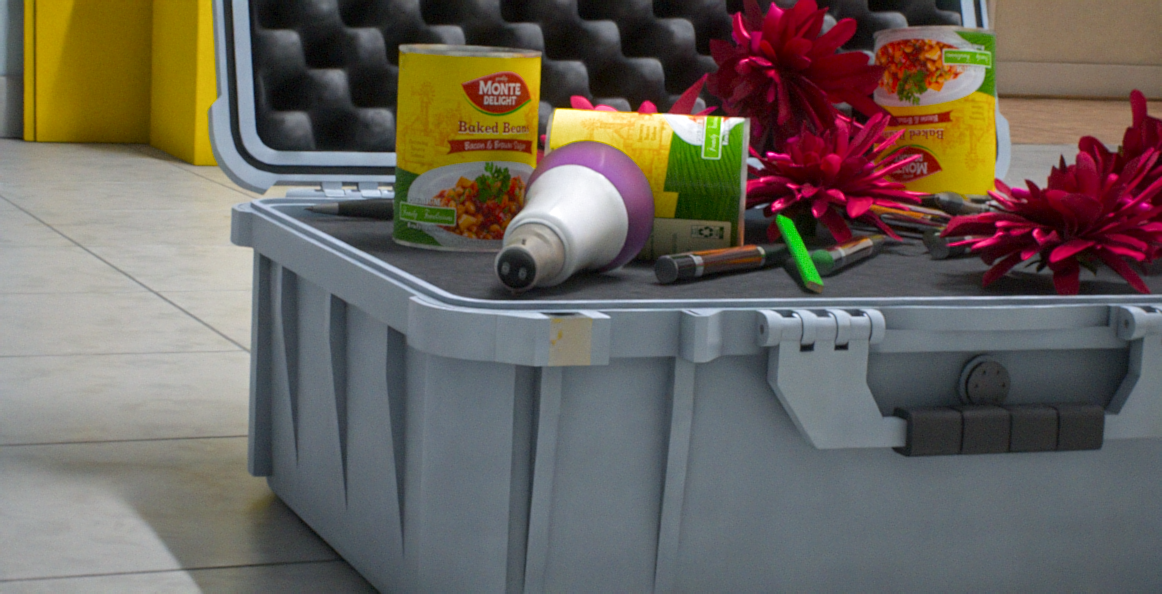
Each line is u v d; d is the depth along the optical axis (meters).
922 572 1.072
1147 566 1.117
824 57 1.370
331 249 1.139
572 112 1.205
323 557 1.193
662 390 1.009
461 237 1.207
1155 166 1.287
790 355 1.004
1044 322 1.058
